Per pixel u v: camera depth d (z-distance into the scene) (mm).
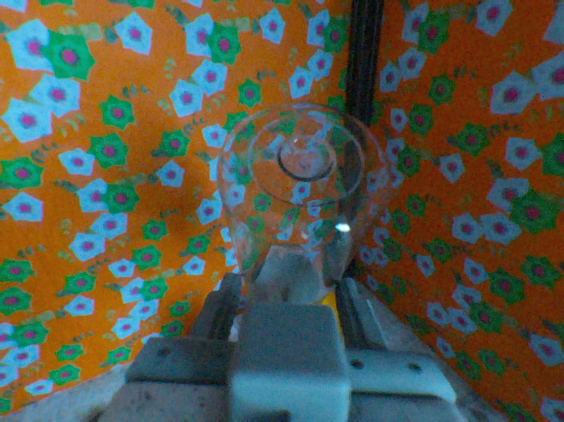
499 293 355
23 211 329
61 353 427
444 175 376
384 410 91
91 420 413
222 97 373
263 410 77
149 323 475
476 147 332
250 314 100
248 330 92
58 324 405
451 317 429
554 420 338
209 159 401
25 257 350
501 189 321
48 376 433
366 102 446
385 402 93
